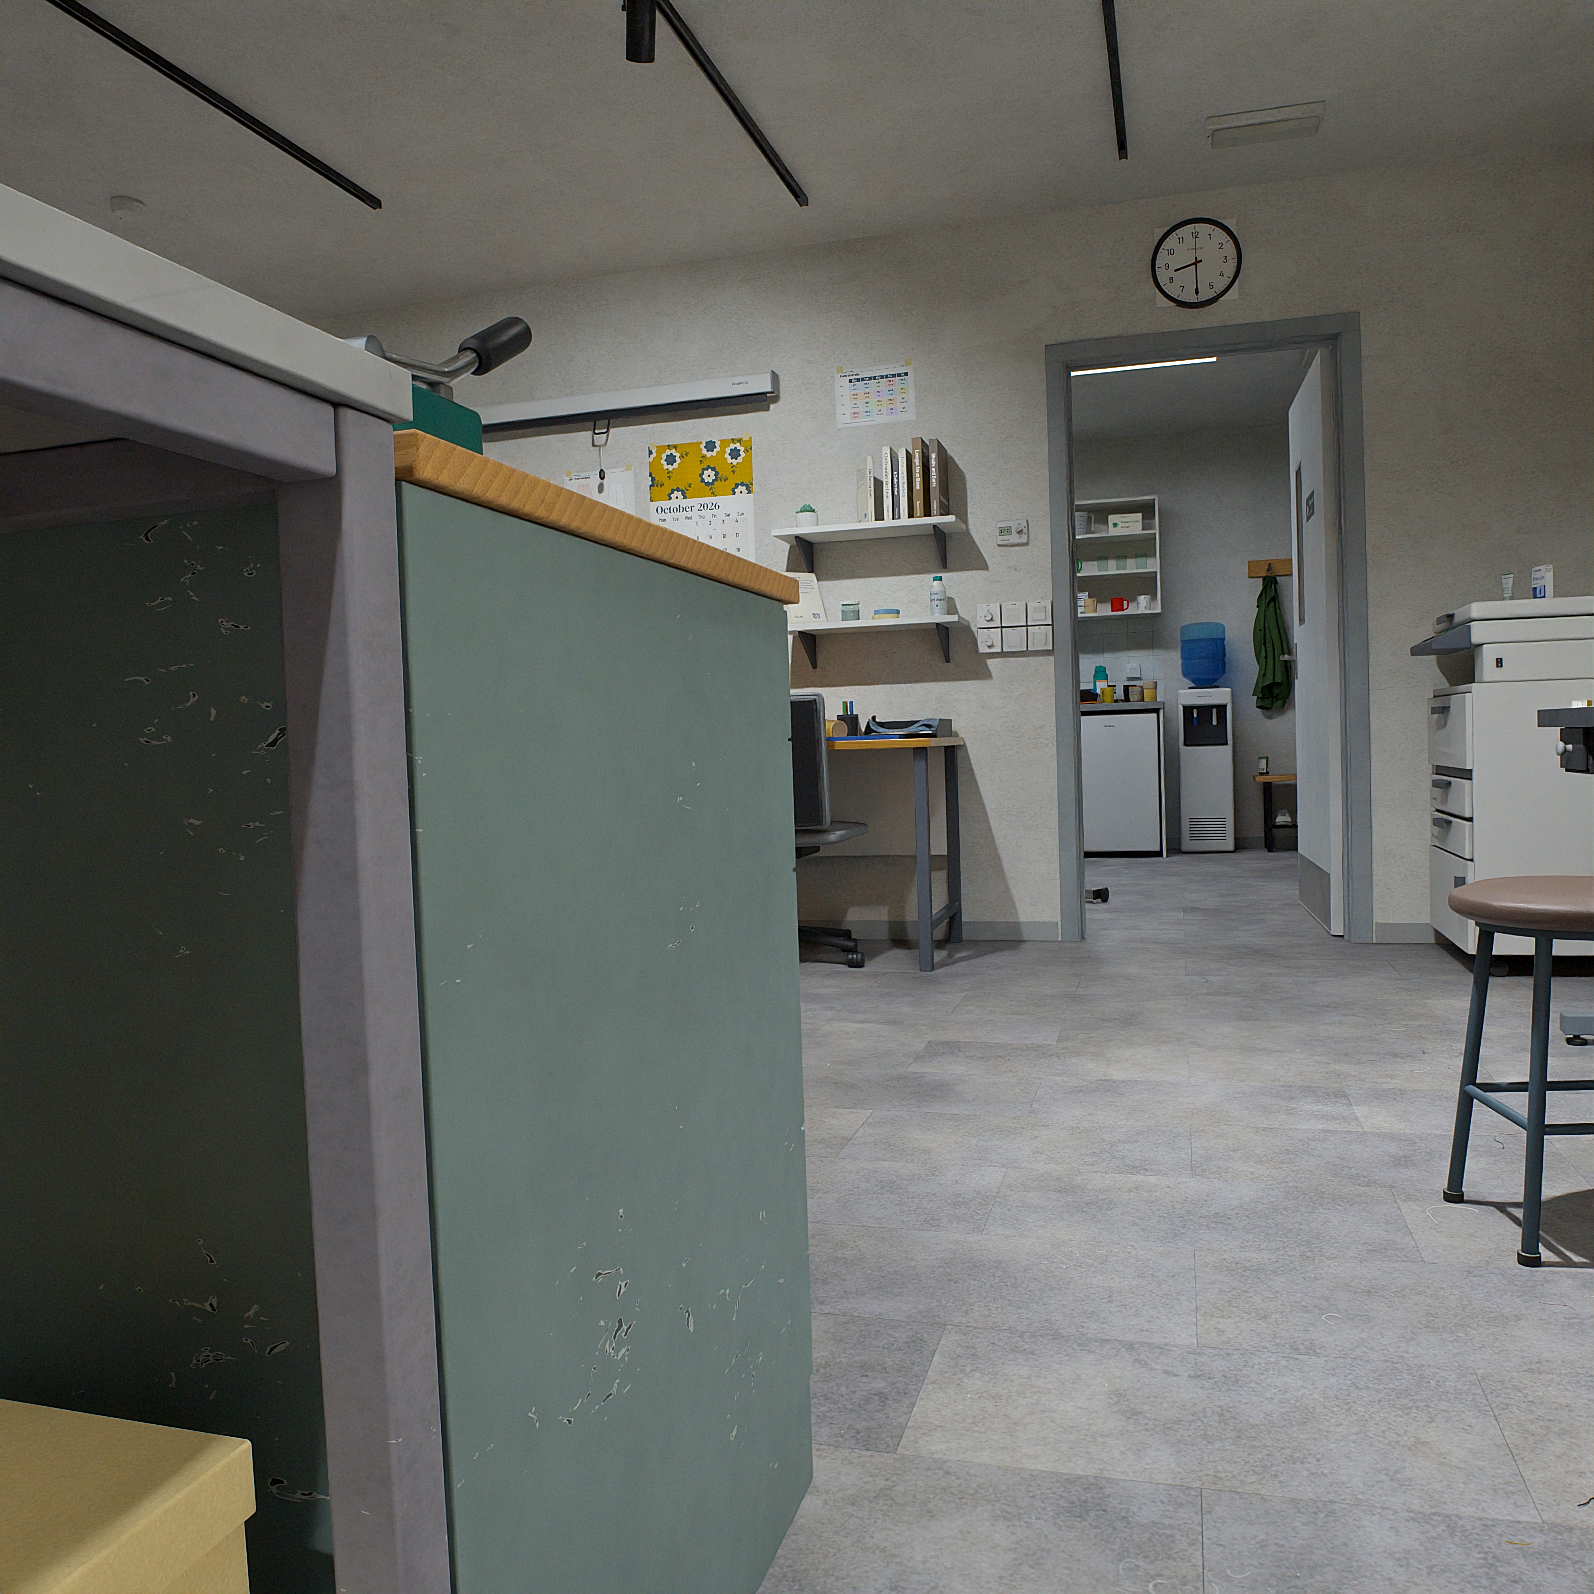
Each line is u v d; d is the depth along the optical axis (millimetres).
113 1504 541
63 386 424
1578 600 3531
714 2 3153
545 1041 763
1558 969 3749
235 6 3076
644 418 4962
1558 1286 1649
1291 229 4291
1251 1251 1808
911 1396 1442
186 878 683
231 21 3140
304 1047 587
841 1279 1767
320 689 575
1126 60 3489
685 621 997
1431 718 4119
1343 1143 2262
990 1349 1547
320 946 582
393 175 4042
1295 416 5063
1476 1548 1126
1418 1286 1670
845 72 3515
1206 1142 2299
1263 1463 1279
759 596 1176
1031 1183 2123
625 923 877
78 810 701
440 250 4672
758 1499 1118
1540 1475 1232
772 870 1196
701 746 1025
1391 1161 2158
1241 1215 1945
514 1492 714
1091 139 3961
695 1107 995
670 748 962
